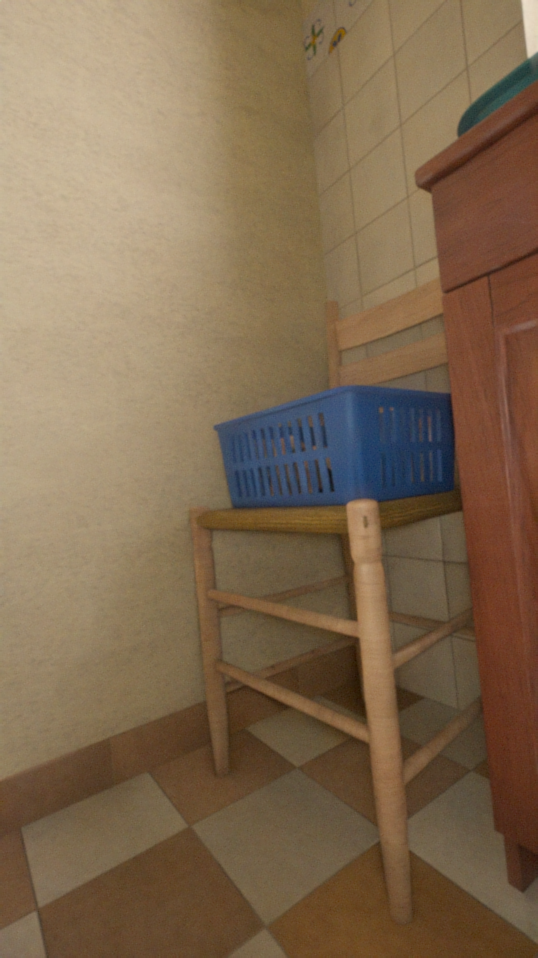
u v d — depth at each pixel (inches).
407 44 36.31
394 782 19.38
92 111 33.24
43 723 28.76
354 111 41.20
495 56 30.83
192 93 38.15
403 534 39.60
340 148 42.86
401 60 36.85
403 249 37.82
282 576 39.96
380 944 18.75
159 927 20.36
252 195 40.98
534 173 17.46
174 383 35.42
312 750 32.69
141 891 22.30
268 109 42.73
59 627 29.66
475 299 19.68
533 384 18.05
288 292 42.58
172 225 36.26
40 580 29.22
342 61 42.00
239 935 19.67
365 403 23.11
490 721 20.32
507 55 30.20
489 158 18.82
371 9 38.98
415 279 37.10
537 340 17.93
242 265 39.83
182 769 31.84
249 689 37.05
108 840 25.84
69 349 31.19
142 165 35.16
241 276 39.69
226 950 19.08
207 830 25.91
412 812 25.88
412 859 22.73
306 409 24.80
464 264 19.99
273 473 27.81
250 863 23.37
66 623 29.91
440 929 19.14
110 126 33.93
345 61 41.70
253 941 19.35
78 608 30.39
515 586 19.03
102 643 31.09
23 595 28.62
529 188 17.64
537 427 18.03
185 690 34.21
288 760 31.87
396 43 37.14
